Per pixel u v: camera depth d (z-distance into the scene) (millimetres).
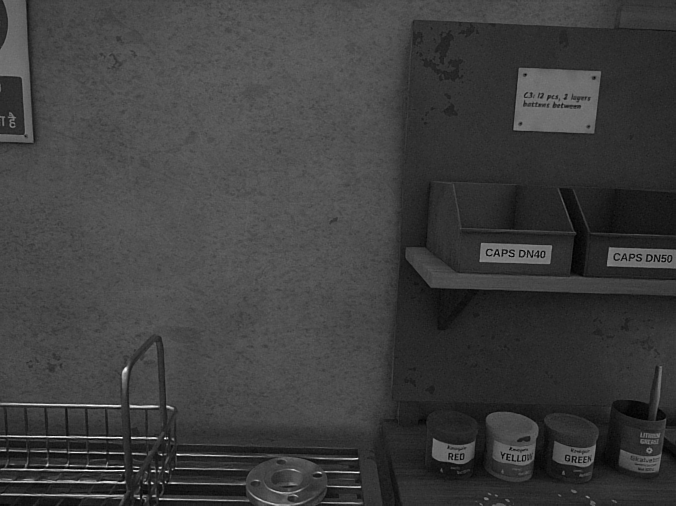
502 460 879
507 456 874
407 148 951
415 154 953
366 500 797
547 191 826
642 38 929
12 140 991
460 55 927
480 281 737
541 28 923
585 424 915
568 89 938
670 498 848
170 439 795
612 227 969
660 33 929
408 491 840
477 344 1015
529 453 875
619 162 964
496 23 920
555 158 960
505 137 952
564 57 932
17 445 930
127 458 615
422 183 962
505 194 958
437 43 923
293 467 842
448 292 930
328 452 945
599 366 1027
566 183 968
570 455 875
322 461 914
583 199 963
